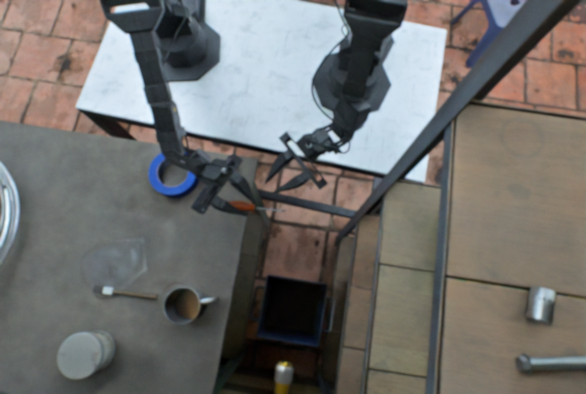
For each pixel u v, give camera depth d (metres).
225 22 1.098
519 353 0.399
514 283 0.417
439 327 0.404
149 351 0.880
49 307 0.902
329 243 1.784
